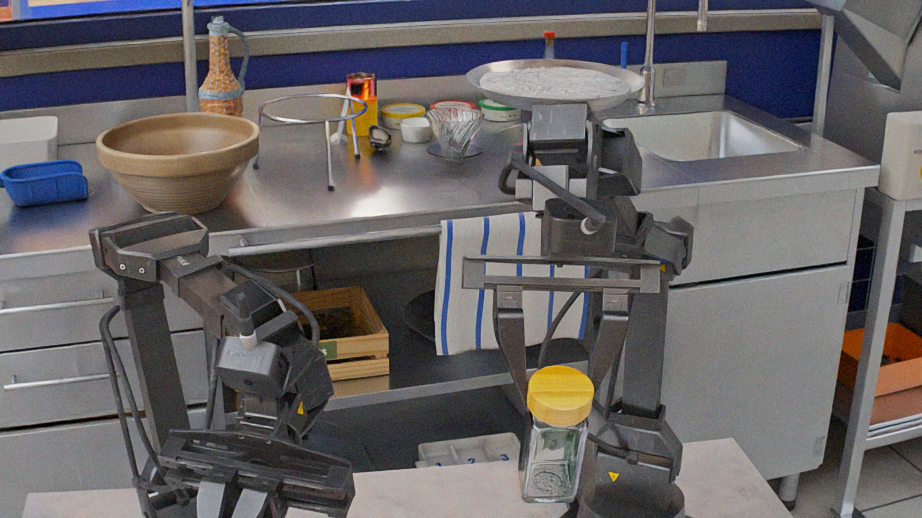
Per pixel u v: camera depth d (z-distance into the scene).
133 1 4.477
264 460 0.868
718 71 2.817
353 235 1.915
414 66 2.582
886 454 2.891
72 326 1.876
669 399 2.344
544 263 0.903
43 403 1.904
